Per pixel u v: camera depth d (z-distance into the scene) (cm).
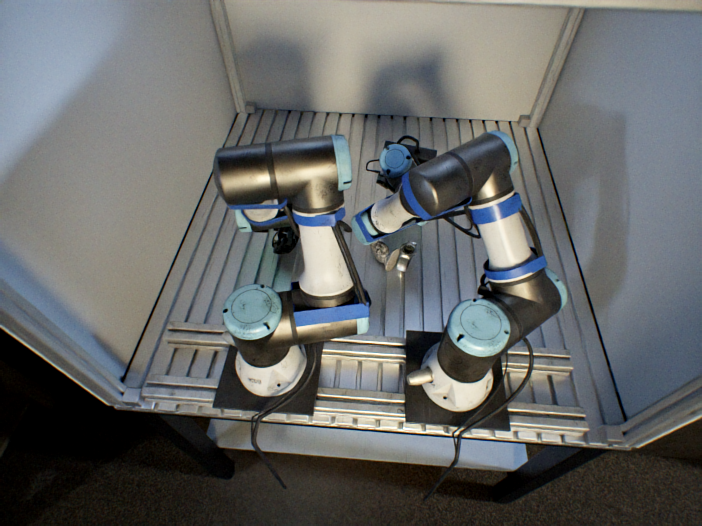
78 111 66.2
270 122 134.2
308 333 65.0
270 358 68.6
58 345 61.0
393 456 122.0
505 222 63.8
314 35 118.7
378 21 114.5
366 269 100.6
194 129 107.1
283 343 65.3
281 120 134.9
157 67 88.1
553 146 120.1
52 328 59.7
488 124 134.2
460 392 70.7
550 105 124.2
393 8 111.6
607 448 77.0
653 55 77.3
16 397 145.1
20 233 56.9
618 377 81.8
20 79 55.4
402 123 134.3
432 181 57.0
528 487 113.2
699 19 66.3
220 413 79.8
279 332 64.0
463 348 61.2
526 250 65.8
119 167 77.4
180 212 102.4
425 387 75.8
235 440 124.4
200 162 111.8
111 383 75.0
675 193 69.2
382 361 84.2
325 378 82.9
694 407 58.9
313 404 75.1
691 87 67.1
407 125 133.6
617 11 90.6
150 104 86.3
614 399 80.7
